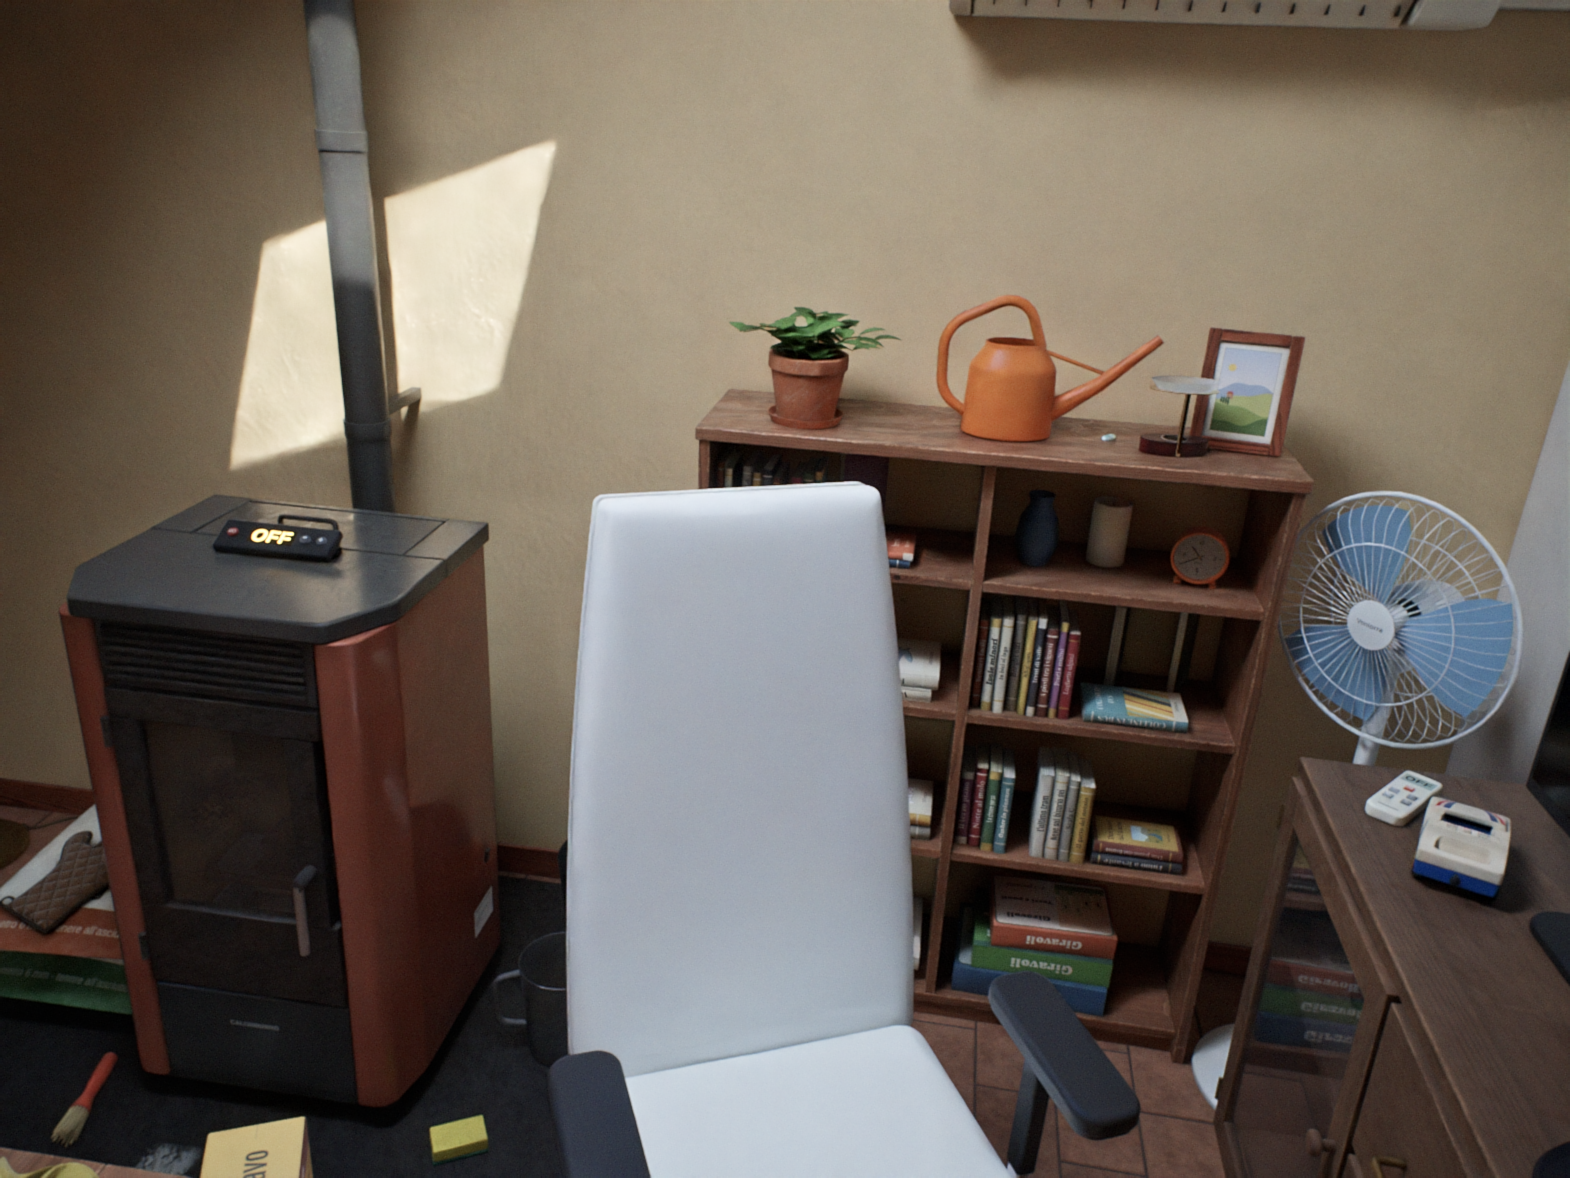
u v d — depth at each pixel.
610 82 2.241
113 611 1.873
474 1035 2.435
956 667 2.452
